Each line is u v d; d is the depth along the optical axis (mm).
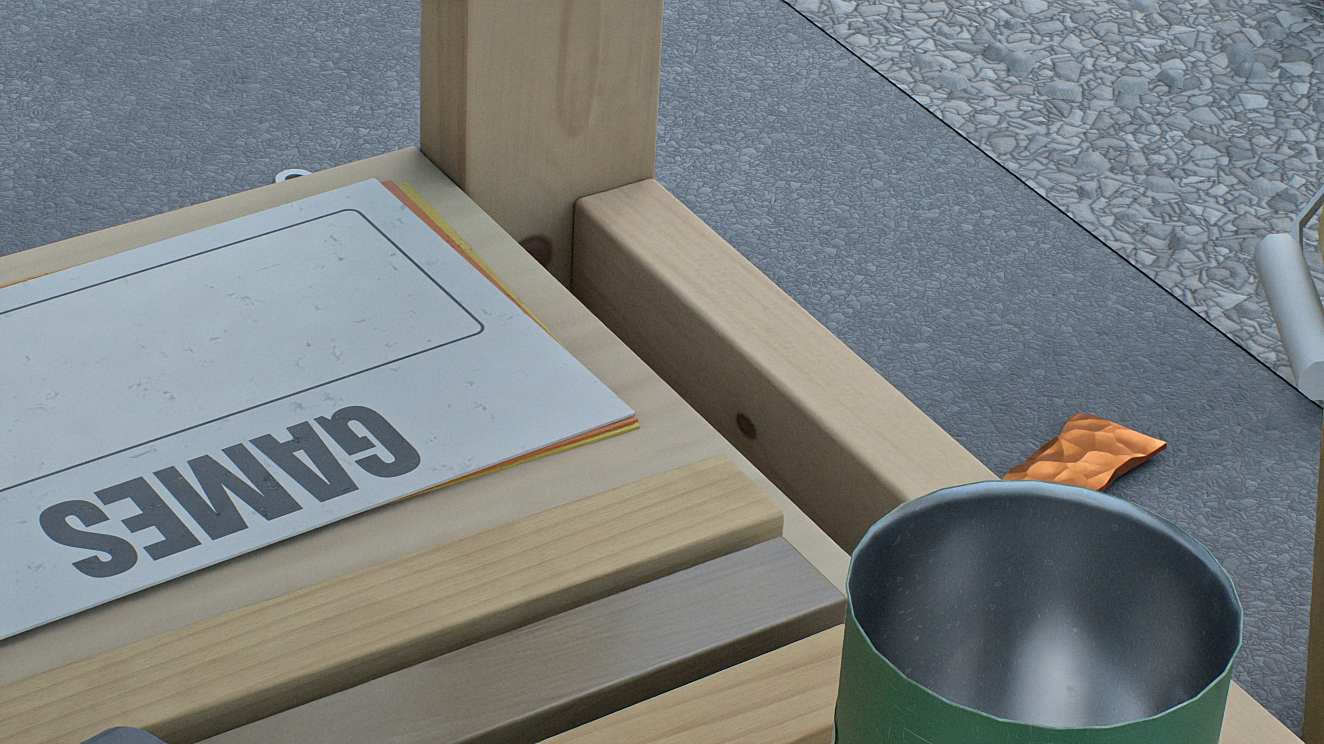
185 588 1033
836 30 1778
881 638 874
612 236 1255
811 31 1777
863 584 848
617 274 1260
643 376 1143
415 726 954
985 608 888
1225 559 1401
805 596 1014
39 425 1094
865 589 852
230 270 1179
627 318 1263
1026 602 887
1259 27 1805
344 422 1104
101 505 1059
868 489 1141
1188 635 859
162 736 954
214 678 968
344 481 1076
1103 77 1749
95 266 1176
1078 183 1655
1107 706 896
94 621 1017
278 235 1200
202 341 1140
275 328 1149
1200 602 849
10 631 1004
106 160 1629
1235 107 1728
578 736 954
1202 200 1647
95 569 1031
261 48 1732
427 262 1189
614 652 987
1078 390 1503
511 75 1226
